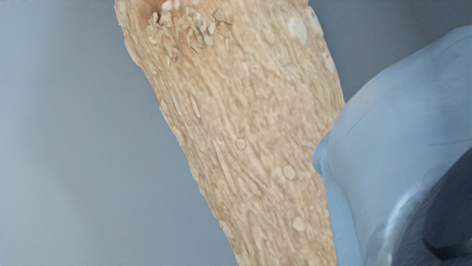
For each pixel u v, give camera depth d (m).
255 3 0.135
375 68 0.161
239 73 0.135
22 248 0.170
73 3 0.174
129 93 0.170
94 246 0.168
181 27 0.136
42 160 0.172
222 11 0.135
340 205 0.072
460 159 0.061
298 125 0.135
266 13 0.136
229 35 0.135
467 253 0.054
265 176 0.136
